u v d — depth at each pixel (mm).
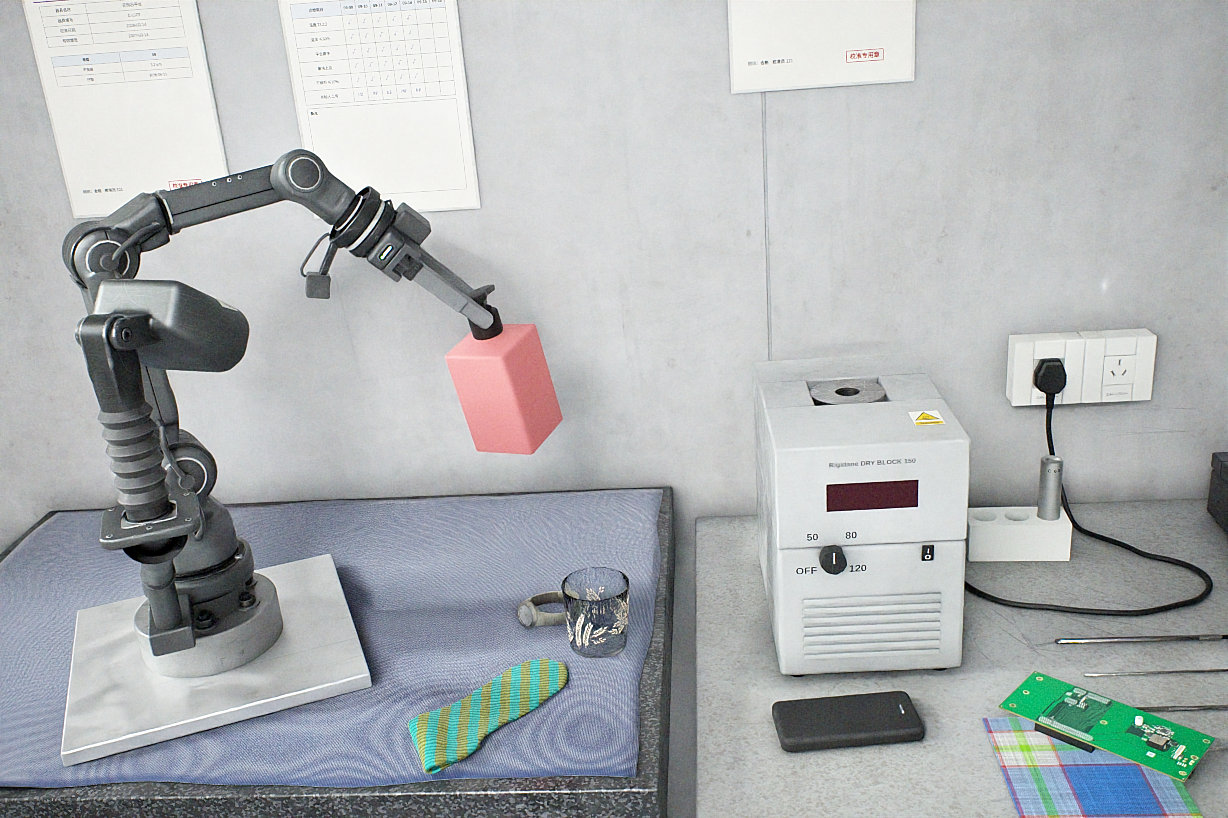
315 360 1577
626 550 1433
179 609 1128
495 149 1458
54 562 1522
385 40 1415
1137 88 1380
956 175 1431
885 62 1385
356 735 1117
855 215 1457
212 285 1549
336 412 1603
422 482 1633
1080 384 1479
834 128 1421
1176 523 1498
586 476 1612
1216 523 1490
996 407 1535
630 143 1444
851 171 1438
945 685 1211
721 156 1442
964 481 1145
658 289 1509
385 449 1618
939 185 1437
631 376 1555
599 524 1506
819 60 1389
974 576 1412
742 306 1509
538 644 1246
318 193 1139
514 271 1513
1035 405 1530
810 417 1212
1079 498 1574
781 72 1397
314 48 1424
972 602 1358
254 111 1462
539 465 1611
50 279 1561
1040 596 1359
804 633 1212
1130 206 1430
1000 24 1365
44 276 1561
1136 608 1320
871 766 1101
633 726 1101
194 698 1164
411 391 1584
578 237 1491
